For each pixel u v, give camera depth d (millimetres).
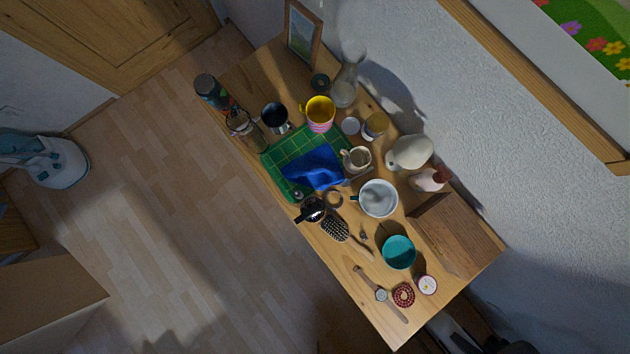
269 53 818
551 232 543
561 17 285
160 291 1528
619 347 611
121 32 1382
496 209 654
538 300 789
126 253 1567
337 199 737
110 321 1502
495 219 688
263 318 1497
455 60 456
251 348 1471
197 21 1633
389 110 774
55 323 1215
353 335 1477
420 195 737
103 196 1627
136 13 1355
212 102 639
